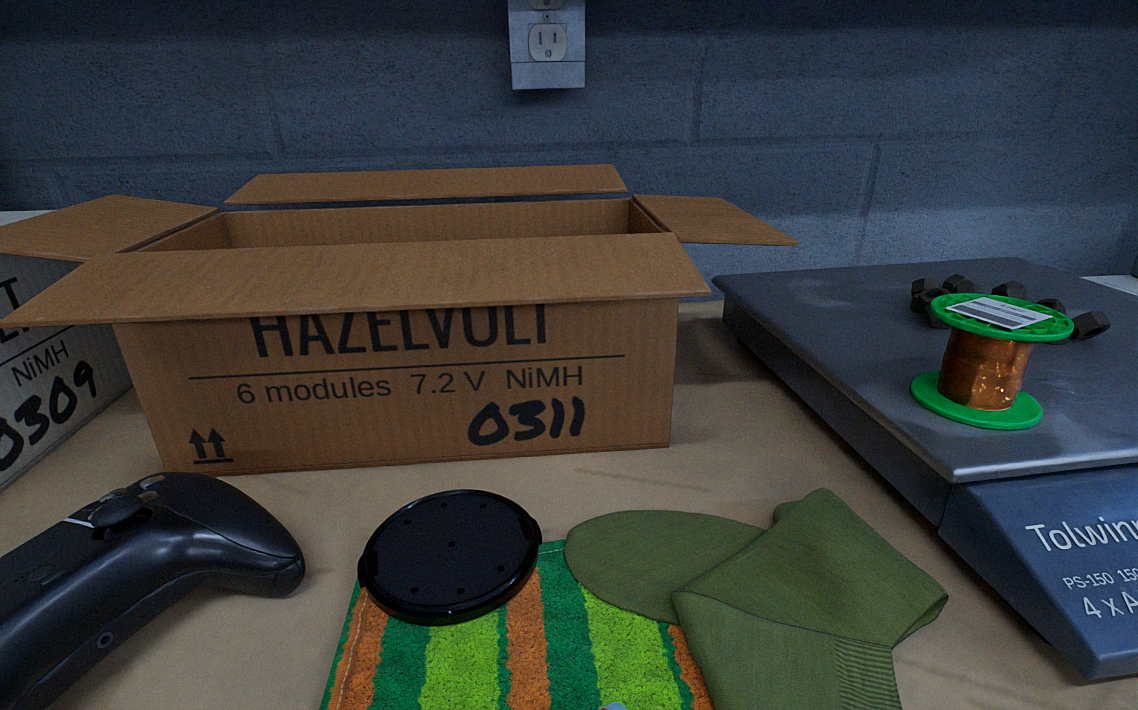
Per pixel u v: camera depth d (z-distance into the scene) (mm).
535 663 238
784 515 302
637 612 258
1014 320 285
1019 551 244
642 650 242
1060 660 240
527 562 279
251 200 438
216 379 336
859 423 344
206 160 555
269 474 364
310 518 327
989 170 650
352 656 242
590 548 292
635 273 280
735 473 357
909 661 240
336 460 365
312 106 545
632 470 361
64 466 376
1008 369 289
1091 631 221
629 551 290
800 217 646
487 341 341
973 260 556
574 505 333
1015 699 225
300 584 283
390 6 520
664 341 350
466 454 371
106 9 497
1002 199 666
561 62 511
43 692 210
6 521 329
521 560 280
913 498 303
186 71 522
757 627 242
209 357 330
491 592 260
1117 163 665
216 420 347
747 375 474
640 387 362
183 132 541
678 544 294
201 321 322
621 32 550
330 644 253
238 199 440
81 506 339
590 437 374
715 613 243
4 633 203
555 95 566
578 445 376
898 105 609
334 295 262
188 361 330
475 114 565
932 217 665
